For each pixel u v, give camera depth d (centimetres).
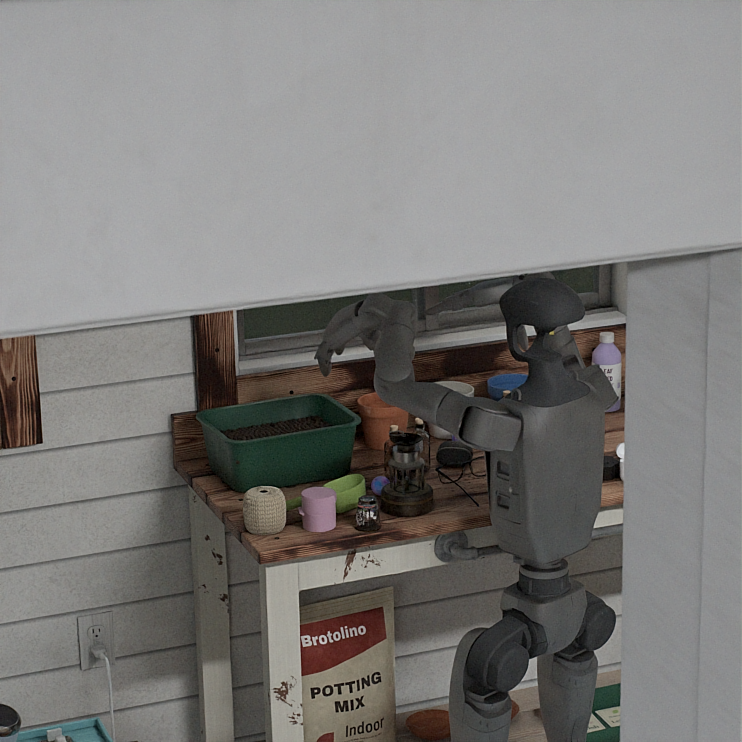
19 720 380.1
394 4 65.5
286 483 388.3
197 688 422.9
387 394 352.5
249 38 64.0
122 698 417.3
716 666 86.6
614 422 420.8
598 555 450.1
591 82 68.8
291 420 404.9
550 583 361.1
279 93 64.9
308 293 67.1
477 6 66.5
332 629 400.9
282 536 365.6
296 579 366.2
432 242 68.2
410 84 66.4
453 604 440.0
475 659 359.0
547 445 348.1
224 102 64.3
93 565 407.1
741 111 71.2
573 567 448.6
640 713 96.4
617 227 70.6
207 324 400.1
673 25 69.3
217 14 63.4
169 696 421.1
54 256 63.6
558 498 353.3
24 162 62.5
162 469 406.9
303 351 416.7
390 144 66.7
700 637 87.6
